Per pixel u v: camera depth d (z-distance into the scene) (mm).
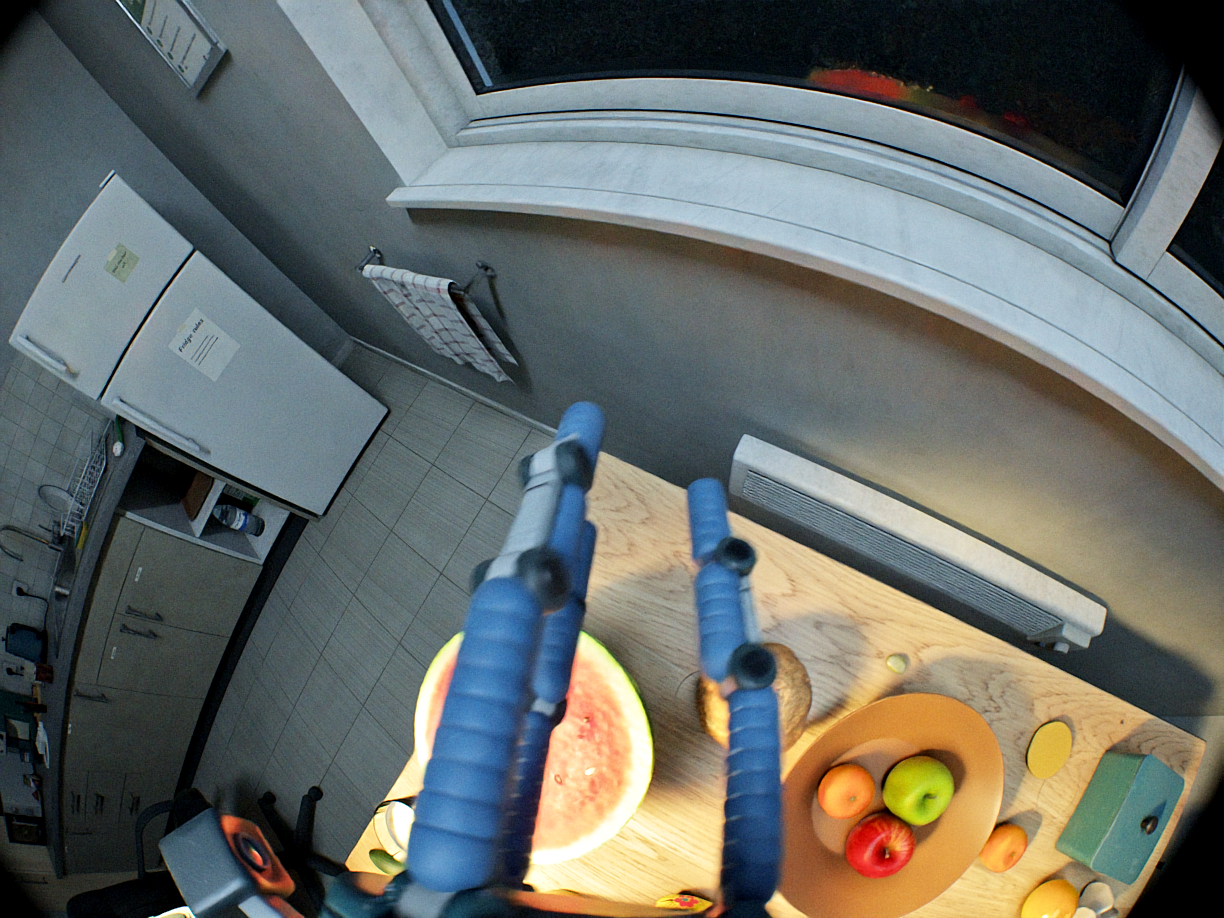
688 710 440
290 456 1449
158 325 867
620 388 861
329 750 1272
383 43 405
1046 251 230
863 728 343
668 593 504
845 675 401
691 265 445
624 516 559
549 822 308
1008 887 187
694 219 351
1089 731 233
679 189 375
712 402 700
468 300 757
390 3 349
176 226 1119
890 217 293
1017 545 460
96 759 813
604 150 444
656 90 385
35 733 644
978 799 245
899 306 320
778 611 456
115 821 831
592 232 482
